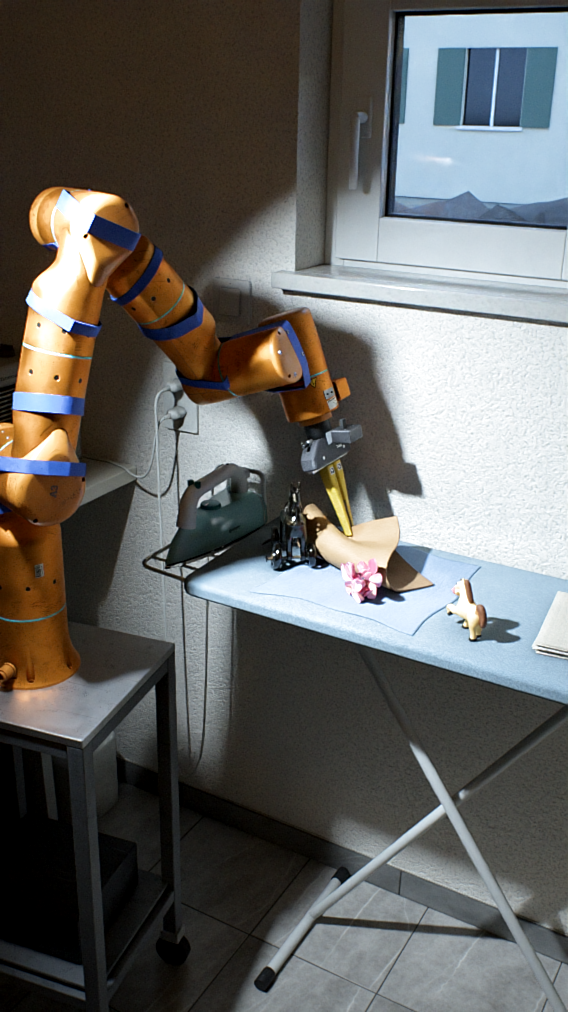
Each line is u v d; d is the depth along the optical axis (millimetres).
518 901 2142
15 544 1606
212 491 2074
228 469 1984
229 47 1857
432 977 2083
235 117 1896
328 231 2005
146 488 2303
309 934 2185
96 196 1445
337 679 2199
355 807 2290
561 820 2025
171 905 2036
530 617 1689
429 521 1960
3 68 2131
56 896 1839
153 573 2376
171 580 2354
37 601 1650
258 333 1726
